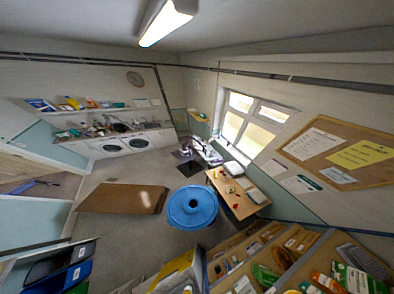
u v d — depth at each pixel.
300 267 0.590
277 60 0.642
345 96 0.502
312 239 0.827
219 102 1.482
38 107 1.661
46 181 2.123
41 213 1.349
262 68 0.767
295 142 0.781
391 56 0.362
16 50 1.272
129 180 2.257
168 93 2.353
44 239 1.271
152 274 1.280
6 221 1.087
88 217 1.693
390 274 0.592
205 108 1.856
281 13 0.337
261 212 1.712
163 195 1.906
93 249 1.396
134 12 0.412
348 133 0.538
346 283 0.511
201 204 1.228
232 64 0.976
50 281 1.146
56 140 1.933
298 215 1.067
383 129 0.453
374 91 0.413
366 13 0.302
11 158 1.708
